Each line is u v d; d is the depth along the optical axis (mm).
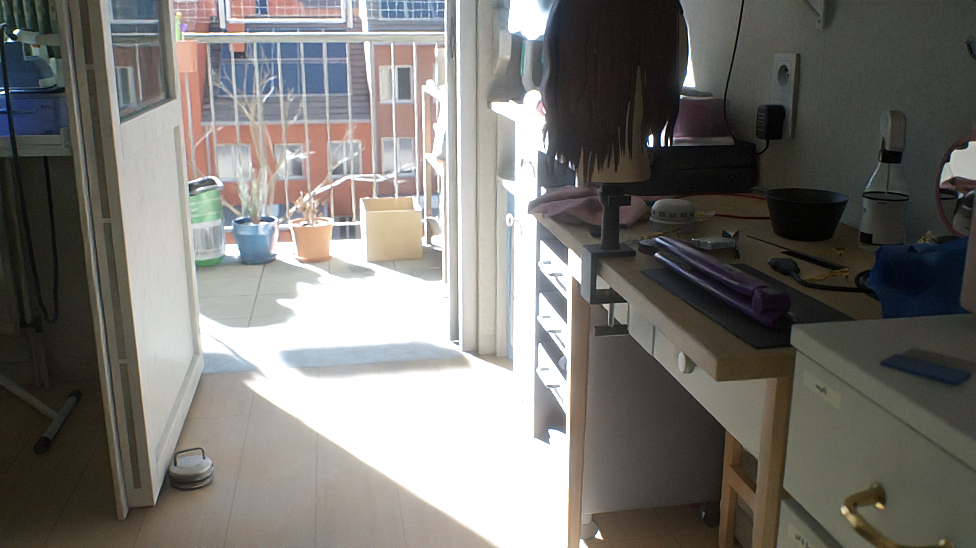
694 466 1894
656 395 1834
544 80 1187
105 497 2085
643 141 1138
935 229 1251
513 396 2672
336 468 2231
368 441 2378
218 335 3197
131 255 1893
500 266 2916
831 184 1510
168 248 2416
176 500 2074
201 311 3471
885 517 703
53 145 2123
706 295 1045
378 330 3257
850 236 1363
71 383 2758
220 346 3072
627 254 1236
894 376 705
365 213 4149
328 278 3933
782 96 1643
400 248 4224
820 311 986
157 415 2169
